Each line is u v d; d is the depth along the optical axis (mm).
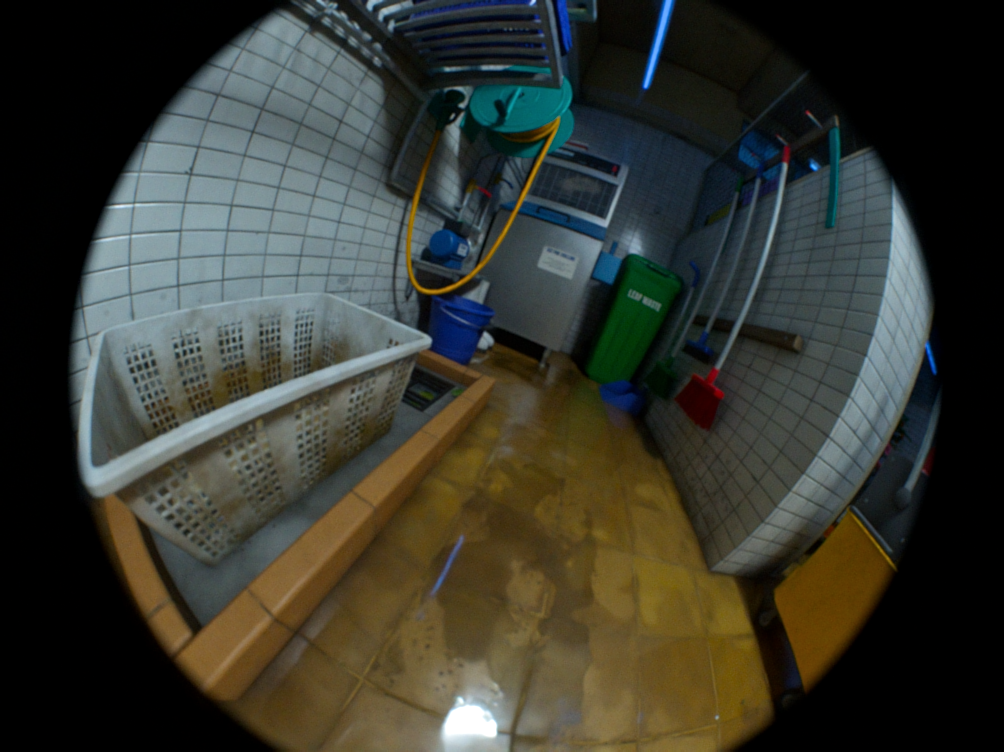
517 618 283
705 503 575
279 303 392
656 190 1496
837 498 253
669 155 1339
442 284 1203
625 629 280
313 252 478
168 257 151
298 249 432
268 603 121
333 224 489
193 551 98
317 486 319
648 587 369
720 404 700
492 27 196
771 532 340
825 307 302
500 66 557
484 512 466
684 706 120
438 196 817
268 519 222
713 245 1010
